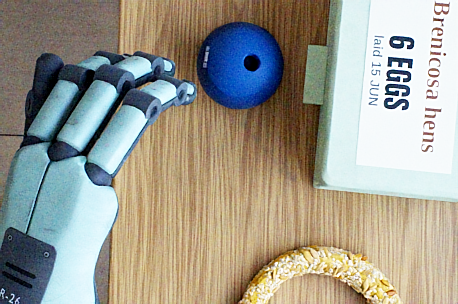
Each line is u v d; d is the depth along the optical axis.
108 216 0.435
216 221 0.616
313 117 0.619
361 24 0.554
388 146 0.548
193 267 0.615
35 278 0.435
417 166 0.547
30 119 0.477
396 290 0.603
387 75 0.551
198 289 0.614
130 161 0.620
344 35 0.553
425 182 0.547
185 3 0.626
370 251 0.613
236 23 0.590
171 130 0.621
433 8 0.553
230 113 0.621
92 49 1.436
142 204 0.618
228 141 0.619
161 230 0.617
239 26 0.587
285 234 0.615
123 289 0.615
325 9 0.623
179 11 0.626
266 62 0.580
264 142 0.619
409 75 0.551
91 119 0.446
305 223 0.615
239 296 0.613
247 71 0.576
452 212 0.613
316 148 0.615
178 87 0.469
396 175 0.548
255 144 0.619
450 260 0.611
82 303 0.439
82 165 0.434
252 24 0.591
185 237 0.616
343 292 0.611
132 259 0.616
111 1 1.440
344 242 0.613
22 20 1.442
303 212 0.615
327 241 0.614
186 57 0.624
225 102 0.588
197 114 0.621
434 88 0.550
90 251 0.437
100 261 1.415
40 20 1.441
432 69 0.550
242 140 0.619
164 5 0.626
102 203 0.432
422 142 0.548
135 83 0.467
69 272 0.435
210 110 0.621
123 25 0.626
